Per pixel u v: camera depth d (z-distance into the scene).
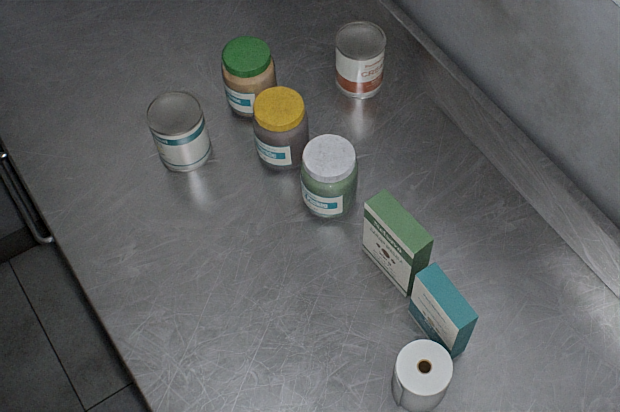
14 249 1.936
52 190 1.110
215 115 1.205
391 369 0.993
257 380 0.974
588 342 1.031
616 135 0.941
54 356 1.821
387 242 0.986
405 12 1.238
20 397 1.763
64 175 1.126
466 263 1.087
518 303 1.057
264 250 1.078
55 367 1.807
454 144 1.203
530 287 1.072
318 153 1.036
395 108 1.236
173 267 1.054
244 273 1.056
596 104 0.944
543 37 0.966
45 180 1.119
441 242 1.103
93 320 1.878
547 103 1.031
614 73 0.888
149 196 1.115
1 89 1.207
